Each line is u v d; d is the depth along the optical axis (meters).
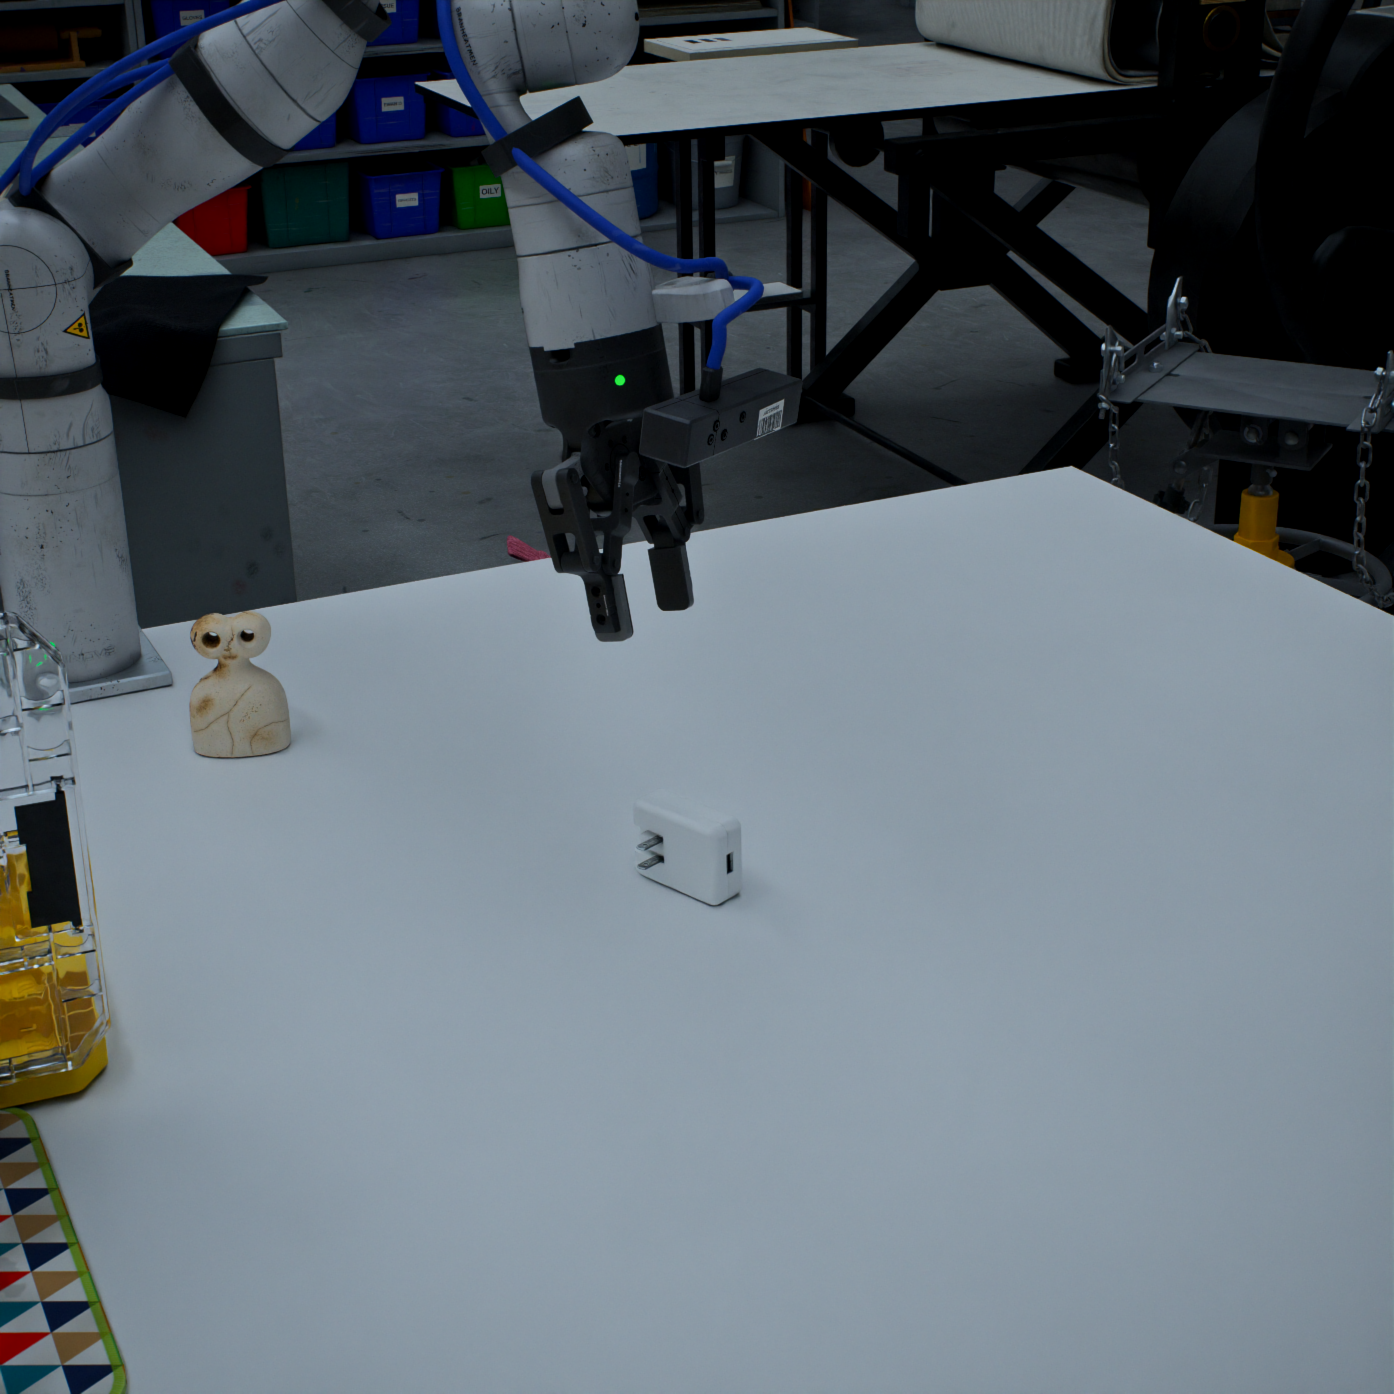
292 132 1.487
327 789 1.456
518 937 1.273
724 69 4.661
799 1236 1.017
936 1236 1.016
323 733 1.538
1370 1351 0.940
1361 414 2.626
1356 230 3.638
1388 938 1.256
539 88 1.199
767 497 4.751
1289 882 1.318
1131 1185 1.049
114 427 2.485
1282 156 3.503
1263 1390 0.919
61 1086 1.123
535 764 1.486
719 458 5.009
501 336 6.049
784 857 1.358
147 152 1.500
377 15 1.462
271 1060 1.160
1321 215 3.885
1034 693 1.580
